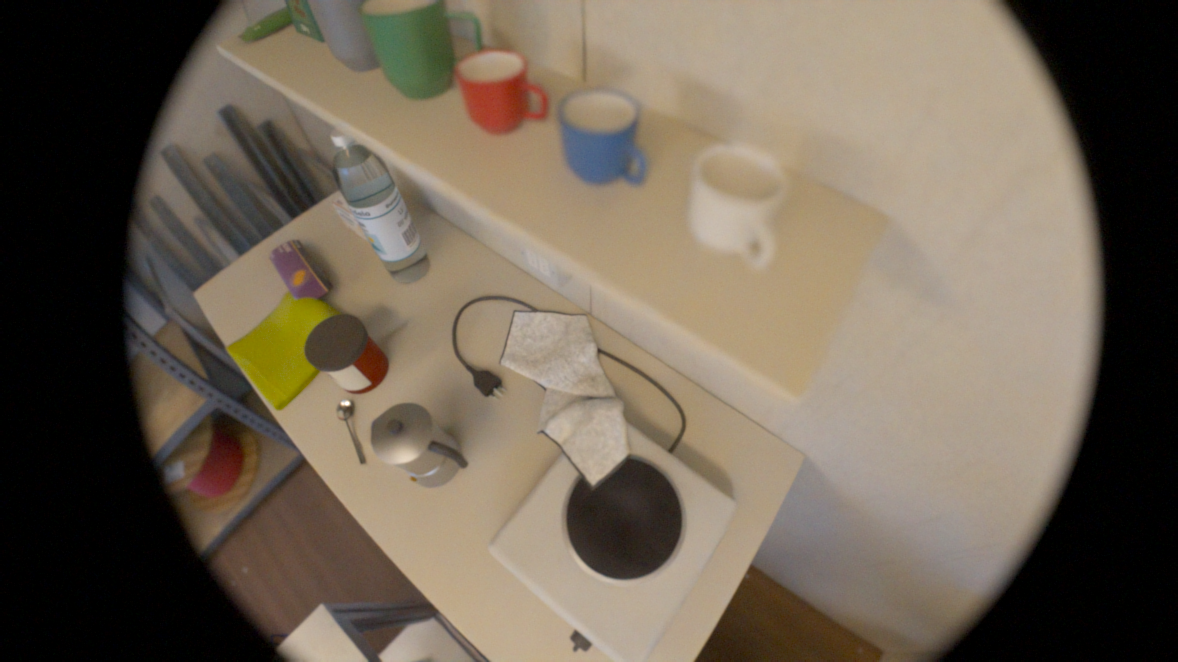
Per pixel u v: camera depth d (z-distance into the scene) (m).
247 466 1.320
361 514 0.584
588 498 0.543
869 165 0.316
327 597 1.198
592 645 0.504
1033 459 0.377
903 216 0.324
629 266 0.291
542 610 0.527
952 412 0.416
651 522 0.528
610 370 0.736
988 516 0.475
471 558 0.560
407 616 0.911
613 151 0.302
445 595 0.530
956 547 0.562
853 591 0.939
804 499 0.767
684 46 0.346
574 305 0.814
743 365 0.249
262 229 1.256
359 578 1.243
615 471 0.564
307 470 1.432
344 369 0.626
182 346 1.074
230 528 1.224
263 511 1.333
